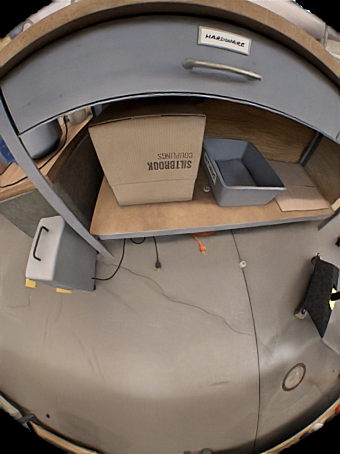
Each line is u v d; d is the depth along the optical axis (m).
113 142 0.370
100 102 0.156
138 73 0.129
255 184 0.717
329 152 0.622
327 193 0.736
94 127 0.316
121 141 0.373
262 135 0.769
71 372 0.365
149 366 0.448
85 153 0.609
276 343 0.469
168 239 0.787
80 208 0.582
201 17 0.053
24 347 0.357
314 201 0.680
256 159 0.687
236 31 0.065
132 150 0.406
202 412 0.289
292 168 0.854
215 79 0.142
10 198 0.369
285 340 0.467
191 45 0.096
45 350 0.397
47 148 0.378
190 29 0.072
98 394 0.320
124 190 0.550
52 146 0.397
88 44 0.069
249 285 0.651
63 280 0.399
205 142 0.721
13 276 0.589
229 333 0.530
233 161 0.770
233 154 0.787
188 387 0.386
